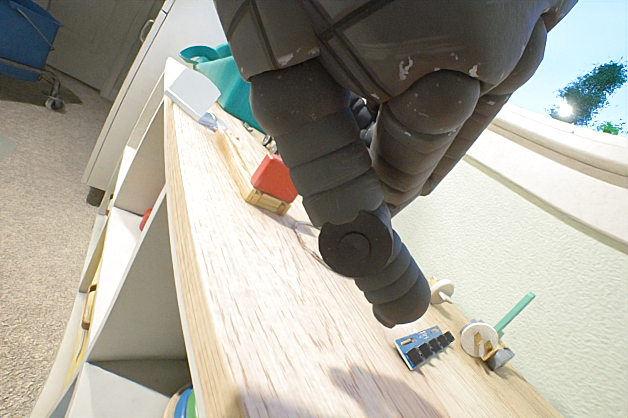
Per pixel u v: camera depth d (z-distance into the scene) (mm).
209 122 334
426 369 162
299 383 95
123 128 808
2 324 504
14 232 651
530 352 299
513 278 339
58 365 452
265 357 96
